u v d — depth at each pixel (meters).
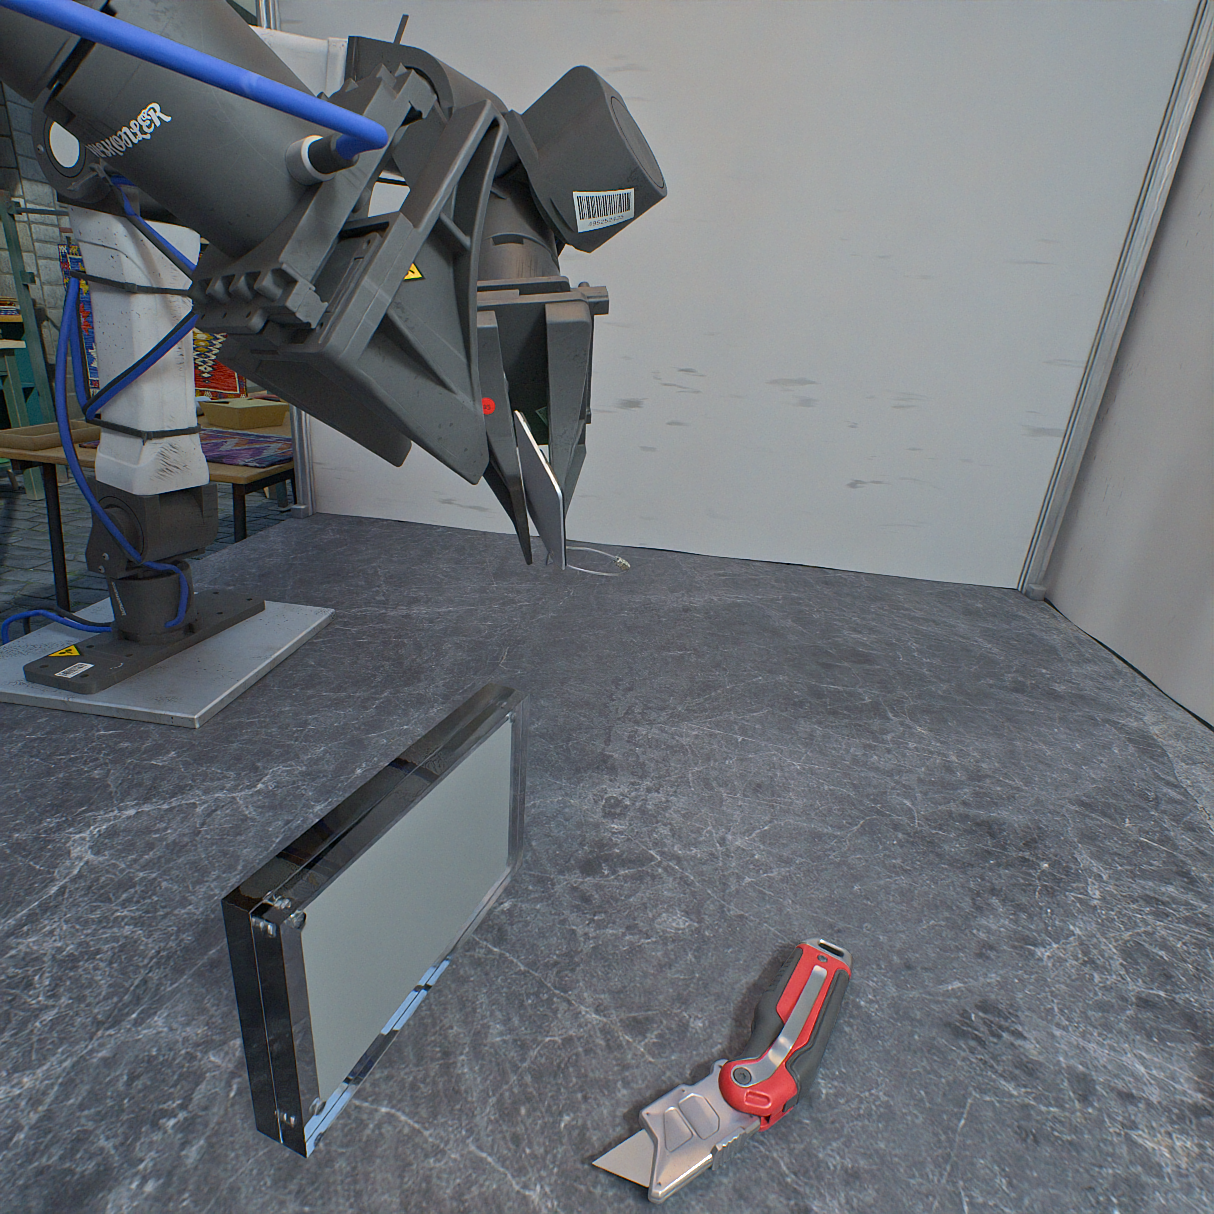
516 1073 0.312
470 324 0.250
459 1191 0.268
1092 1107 0.318
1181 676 0.712
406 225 0.212
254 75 0.155
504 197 0.387
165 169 0.198
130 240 0.478
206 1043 0.313
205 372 3.696
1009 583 1.022
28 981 0.334
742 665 0.715
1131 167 0.831
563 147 0.357
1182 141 0.797
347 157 0.192
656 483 1.033
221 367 3.676
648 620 0.805
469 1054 0.318
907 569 1.029
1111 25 0.786
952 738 0.612
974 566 1.017
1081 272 0.874
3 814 0.436
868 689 0.687
